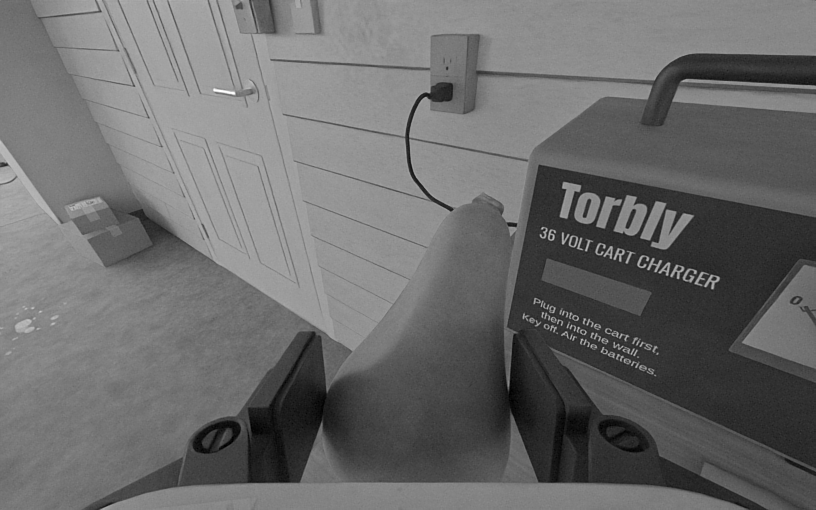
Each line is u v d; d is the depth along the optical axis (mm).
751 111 288
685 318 222
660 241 209
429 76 636
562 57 491
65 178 2084
